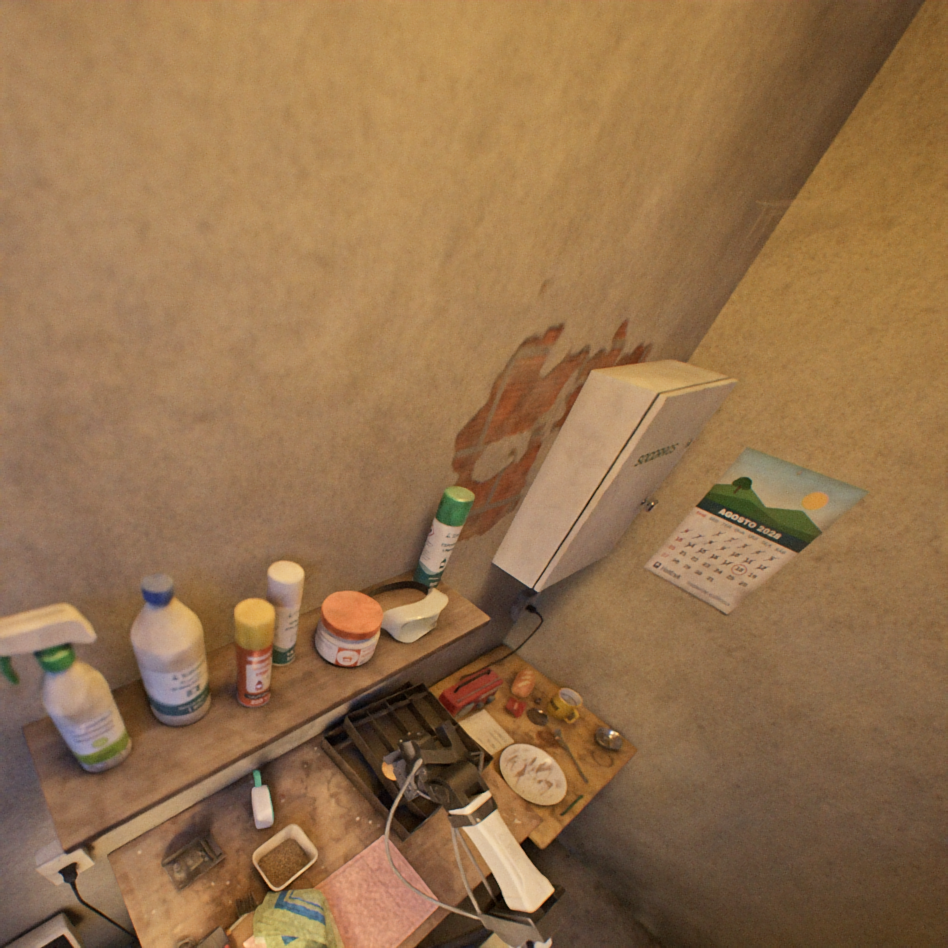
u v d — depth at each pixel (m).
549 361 0.730
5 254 0.297
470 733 1.459
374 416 0.586
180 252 0.351
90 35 0.259
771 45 0.560
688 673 1.298
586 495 0.912
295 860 1.006
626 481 0.916
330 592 0.808
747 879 1.384
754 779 1.264
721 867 1.436
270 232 0.378
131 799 0.532
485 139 0.431
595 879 1.881
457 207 0.460
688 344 0.988
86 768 0.542
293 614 0.623
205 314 0.390
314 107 0.340
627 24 0.437
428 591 0.882
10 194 0.281
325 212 0.392
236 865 0.994
